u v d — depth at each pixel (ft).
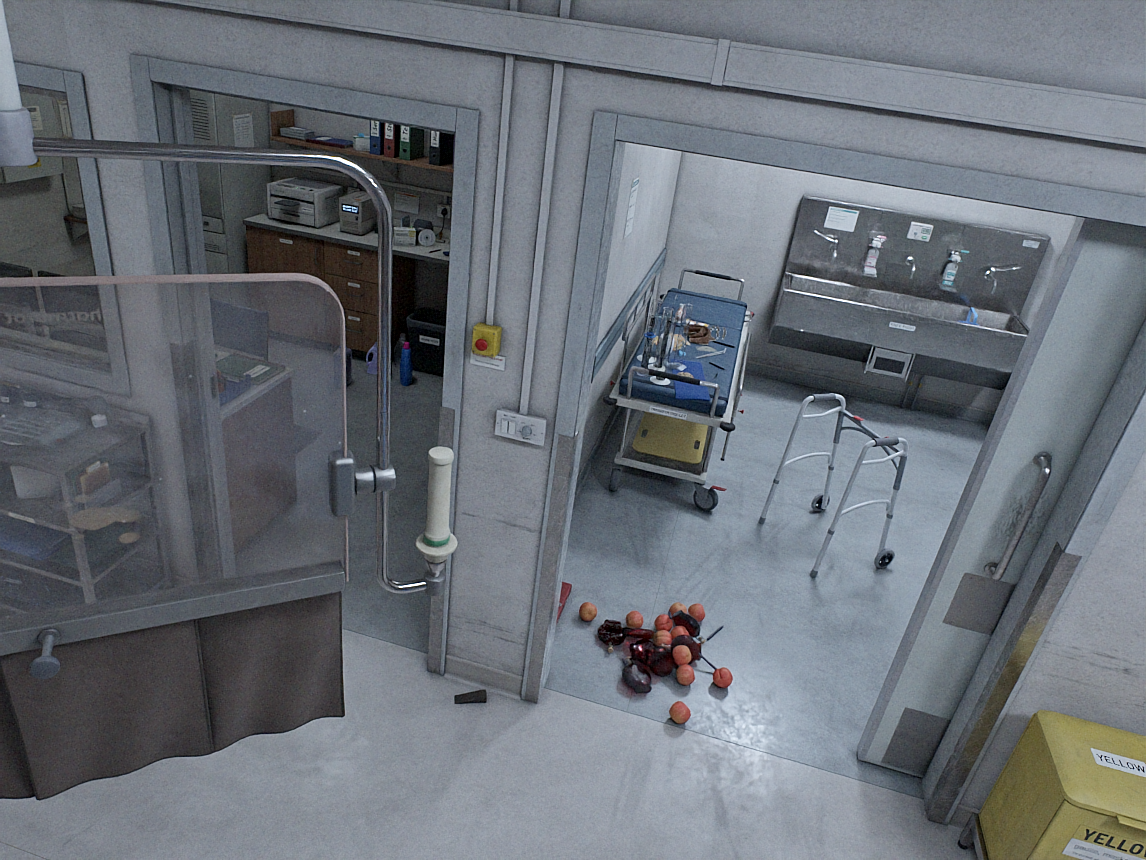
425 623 11.249
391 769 9.070
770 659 11.461
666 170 17.215
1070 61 5.937
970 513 8.223
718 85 6.473
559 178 7.292
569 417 8.284
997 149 6.300
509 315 8.008
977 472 8.041
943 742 9.405
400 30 6.940
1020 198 6.369
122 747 3.470
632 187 13.325
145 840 7.993
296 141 17.541
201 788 8.572
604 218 7.335
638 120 6.864
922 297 19.005
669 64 6.504
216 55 7.638
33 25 8.000
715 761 9.730
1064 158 6.209
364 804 8.640
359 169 2.776
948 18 6.018
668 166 17.395
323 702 3.928
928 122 6.343
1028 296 18.638
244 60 7.587
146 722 3.451
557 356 8.065
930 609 8.818
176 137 8.341
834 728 10.441
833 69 6.218
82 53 7.992
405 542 12.851
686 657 10.827
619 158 7.349
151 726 3.477
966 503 8.186
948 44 6.088
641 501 14.839
